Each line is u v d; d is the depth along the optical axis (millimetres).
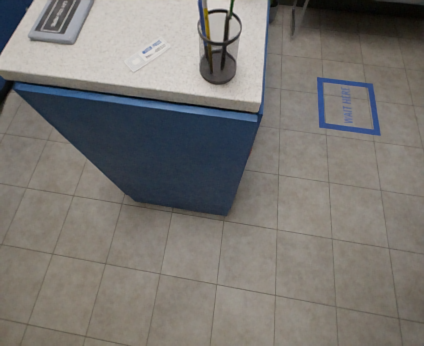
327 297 1181
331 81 1683
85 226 1322
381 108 1595
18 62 518
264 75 542
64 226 1324
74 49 530
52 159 1478
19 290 1206
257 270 1230
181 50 526
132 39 540
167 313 1162
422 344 1105
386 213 1333
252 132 534
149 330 1136
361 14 1939
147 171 881
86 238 1298
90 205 1367
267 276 1219
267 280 1212
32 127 1567
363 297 1179
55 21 547
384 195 1371
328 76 1702
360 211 1338
